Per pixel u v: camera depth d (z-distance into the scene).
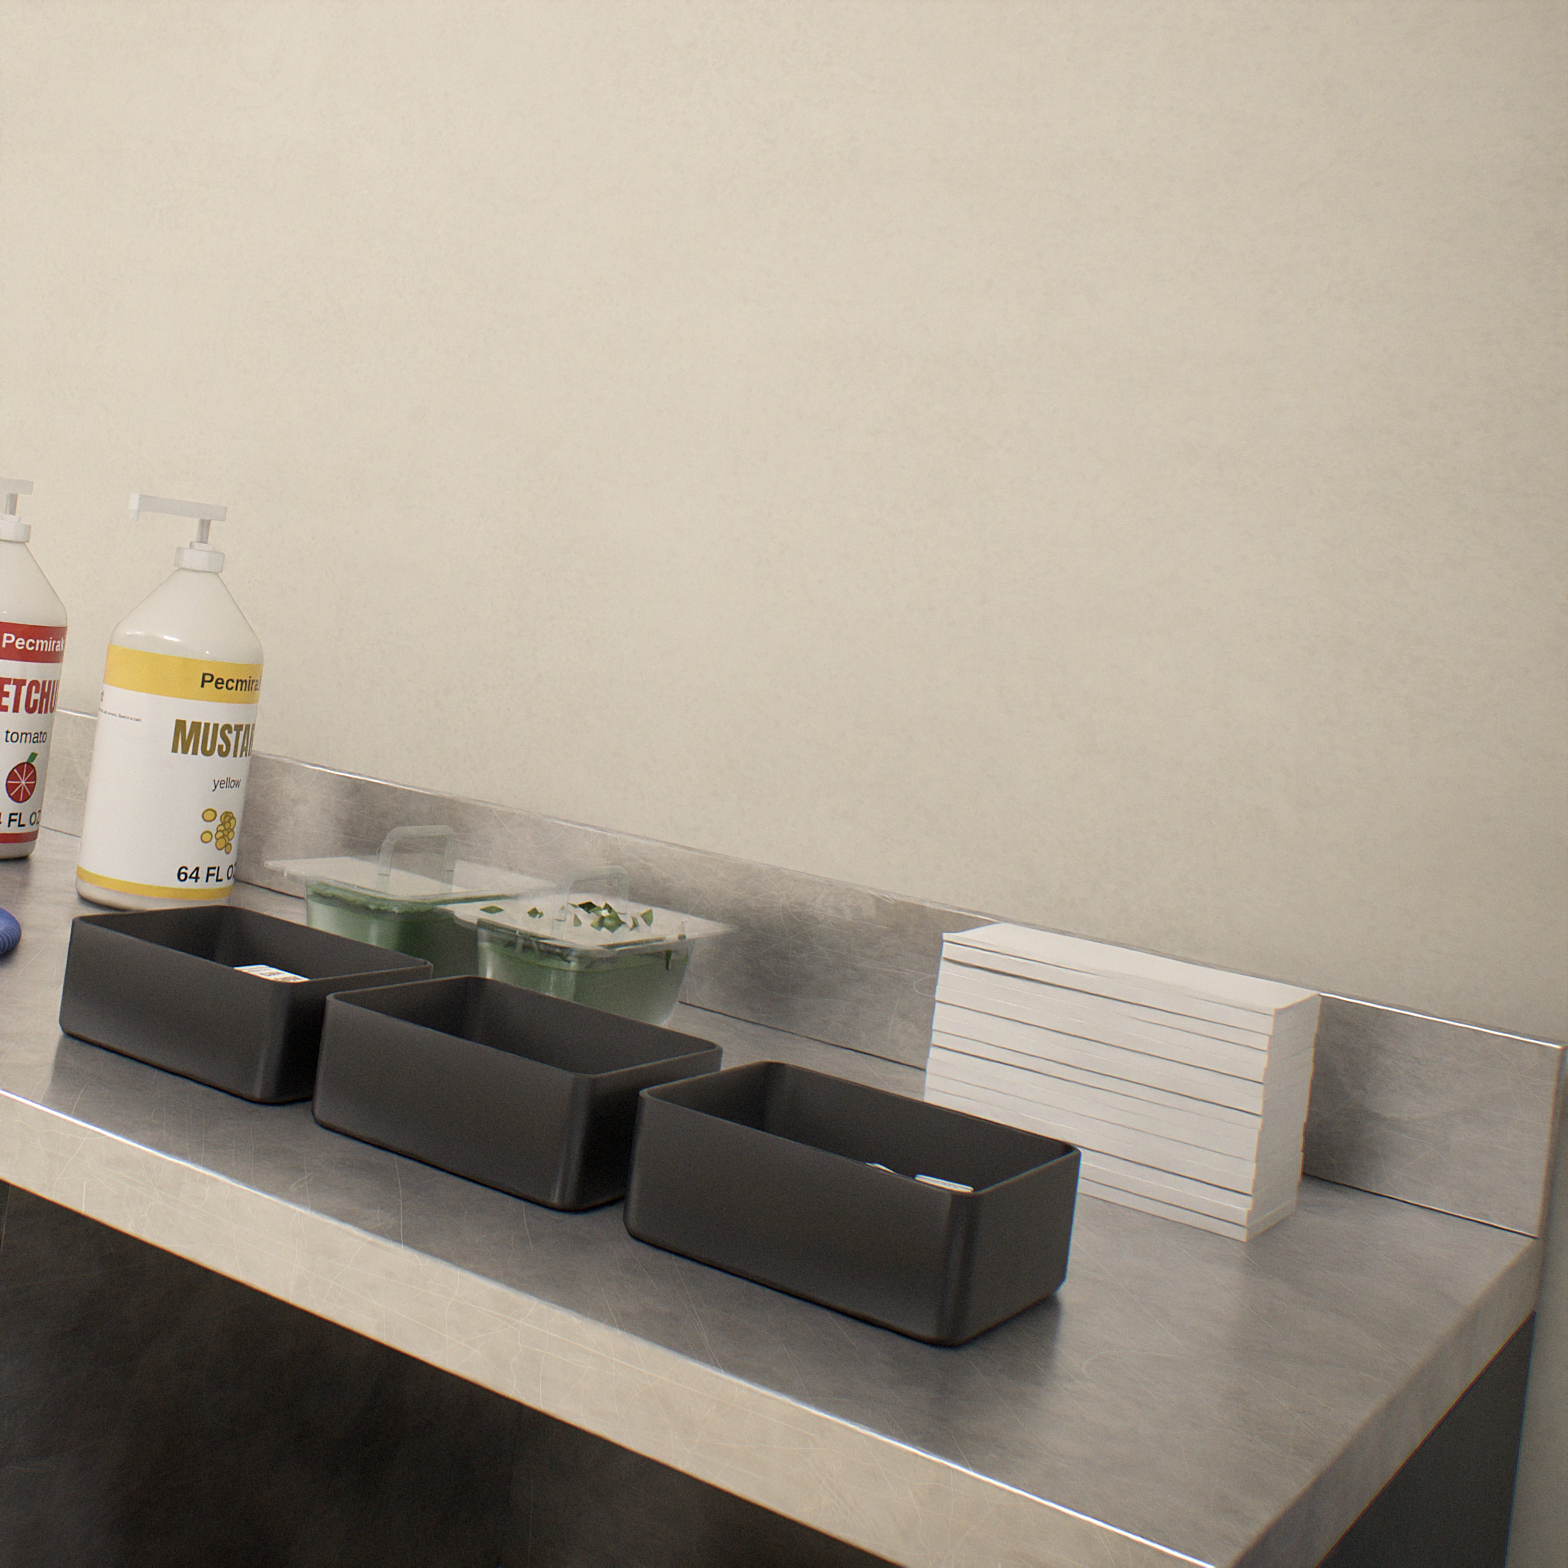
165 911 1.150
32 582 1.596
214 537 1.734
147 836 1.439
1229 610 1.245
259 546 1.703
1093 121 1.325
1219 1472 0.715
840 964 1.328
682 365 1.485
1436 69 1.207
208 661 1.445
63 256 1.877
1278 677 1.224
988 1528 0.683
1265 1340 0.862
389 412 1.638
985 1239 0.808
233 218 1.758
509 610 1.551
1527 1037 1.098
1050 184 1.337
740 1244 0.847
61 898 1.462
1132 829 1.265
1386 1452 0.820
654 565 1.482
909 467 1.375
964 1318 0.799
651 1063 0.942
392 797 1.551
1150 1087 1.037
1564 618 1.139
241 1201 0.882
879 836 1.361
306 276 1.703
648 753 1.469
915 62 1.402
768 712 1.417
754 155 1.468
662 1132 0.873
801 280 1.436
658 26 1.526
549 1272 0.825
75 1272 1.077
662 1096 0.902
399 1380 1.315
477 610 1.568
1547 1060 1.090
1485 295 1.179
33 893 1.467
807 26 1.453
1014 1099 1.076
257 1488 1.212
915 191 1.392
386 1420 1.307
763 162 1.463
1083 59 1.333
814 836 1.388
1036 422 1.327
